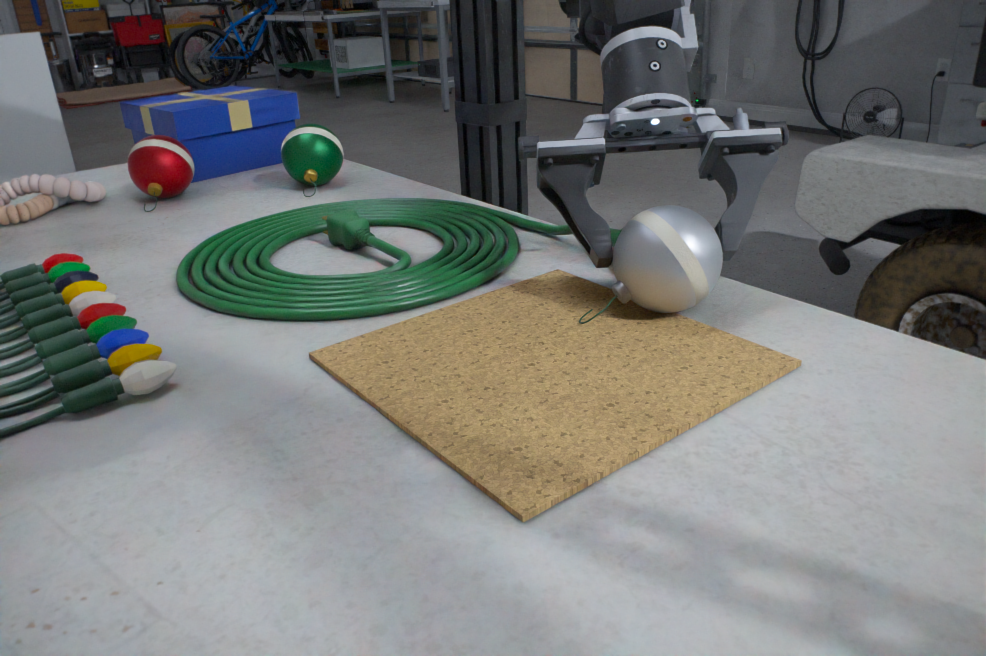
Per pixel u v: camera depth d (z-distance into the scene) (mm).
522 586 274
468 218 667
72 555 299
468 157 936
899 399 378
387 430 374
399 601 270
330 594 274
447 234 628
